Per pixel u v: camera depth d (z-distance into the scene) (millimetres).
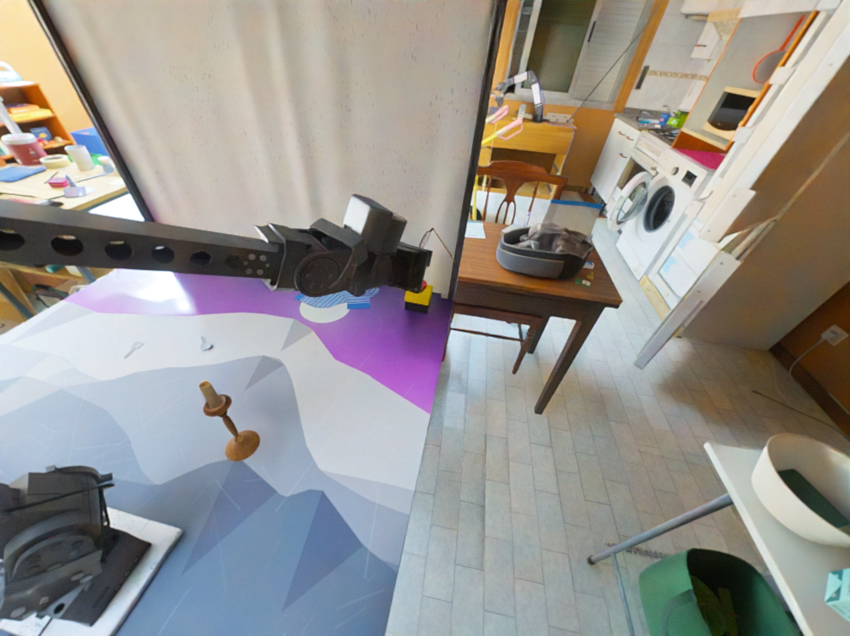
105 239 237
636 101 3351
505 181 1527
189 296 893
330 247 406
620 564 1117
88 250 235
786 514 550
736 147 1789
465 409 1546
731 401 1687
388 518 516
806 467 620
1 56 2922
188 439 591
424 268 494
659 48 3067
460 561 1094
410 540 1131
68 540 330
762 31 1948
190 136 827
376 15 596
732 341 1957
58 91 3354
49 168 1560
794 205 1439
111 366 701
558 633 976
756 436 1538
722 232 1215
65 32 731
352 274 392
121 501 509
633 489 1313
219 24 658
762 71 2059
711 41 2495
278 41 654
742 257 1640
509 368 1759
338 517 512
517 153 3828
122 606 411
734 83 2117
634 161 2937
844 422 1586
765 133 1089
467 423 1490
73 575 358
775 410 1661
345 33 624
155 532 472
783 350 1922
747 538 1204
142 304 856
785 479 598
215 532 487
